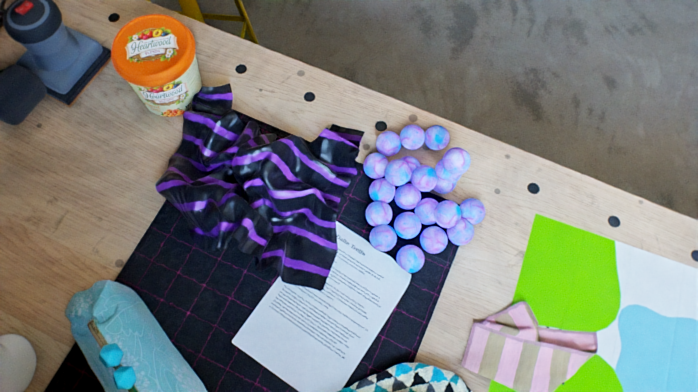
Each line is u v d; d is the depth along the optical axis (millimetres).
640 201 819
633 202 818
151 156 835
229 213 735
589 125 1912
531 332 716
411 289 757
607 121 1920
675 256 786
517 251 785
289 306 744
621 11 2116
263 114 867
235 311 741
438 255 776
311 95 881
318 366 714
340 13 2087
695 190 1821
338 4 2104
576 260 781
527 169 836
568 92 1965
